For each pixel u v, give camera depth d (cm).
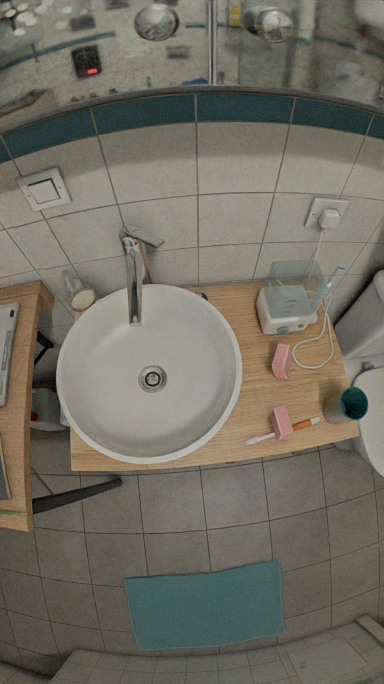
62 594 96.6
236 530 111.4
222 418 49.5
